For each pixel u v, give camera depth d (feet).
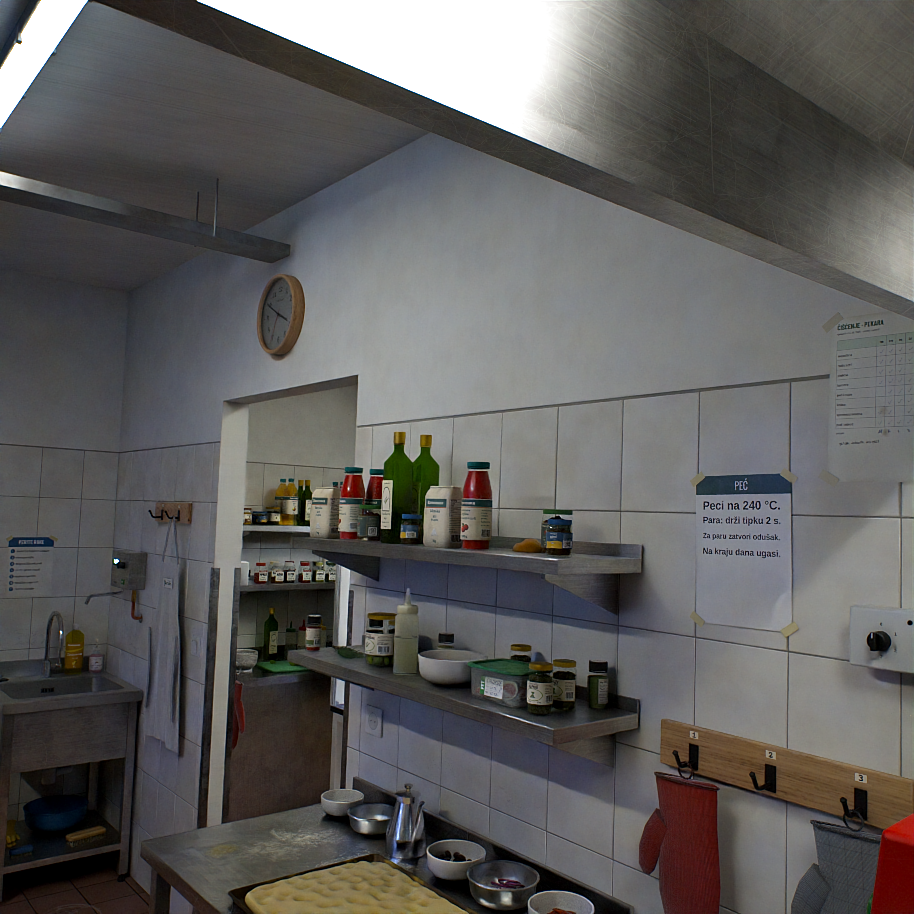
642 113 2.513
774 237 2.728
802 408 5.280
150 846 7.212
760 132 2.913
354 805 8.024
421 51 2.000
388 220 9.001
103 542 14.963
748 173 2.859
